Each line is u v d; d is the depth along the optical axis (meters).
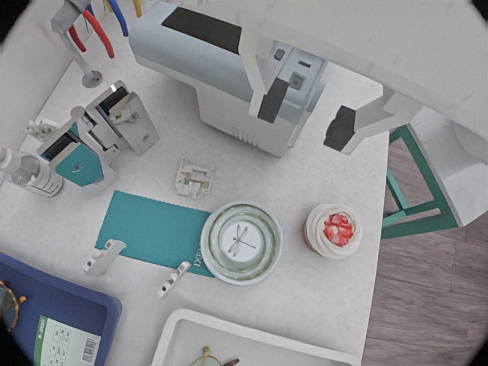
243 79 0.227
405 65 0.078
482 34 0.060
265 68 0.113
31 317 0.244
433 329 1.143
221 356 0.259
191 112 0.348
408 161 1.421
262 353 0.264
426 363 1.086
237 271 0.281
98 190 0.293
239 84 0.230
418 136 0.584
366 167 0.353
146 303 0.270
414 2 0.063
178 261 0.286
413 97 0.086
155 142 0.329
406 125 0.607
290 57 0.242
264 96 0.118
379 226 0.328
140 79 0.356
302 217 0.320
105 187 0.302
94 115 0.241
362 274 0.306
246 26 0.087
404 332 1.127
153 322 0.265
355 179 0.345
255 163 0.336
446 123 0.610
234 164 0.332
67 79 0.344
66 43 0.272
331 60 0.087
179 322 0.255
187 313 0.237
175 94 0.354
